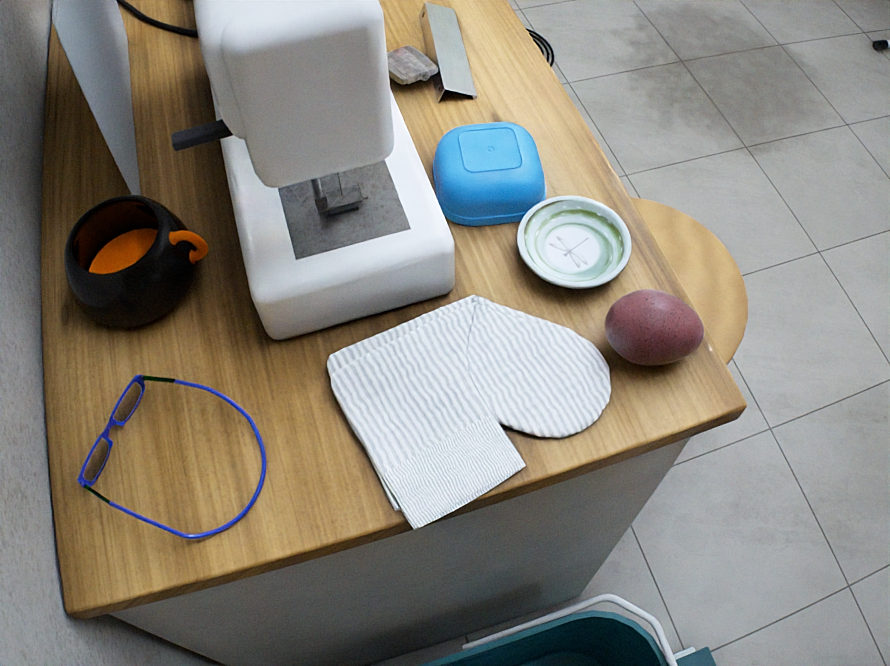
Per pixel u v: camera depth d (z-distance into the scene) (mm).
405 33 818
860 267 1569
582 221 664
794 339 1476
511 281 644
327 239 577
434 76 771
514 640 941
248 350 610
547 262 643
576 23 1994
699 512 1295
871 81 1902
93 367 602
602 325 621
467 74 772
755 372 1438
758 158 1734
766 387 1421
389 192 601
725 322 972
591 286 615
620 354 583
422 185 606
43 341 616
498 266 652
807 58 1942
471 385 574
